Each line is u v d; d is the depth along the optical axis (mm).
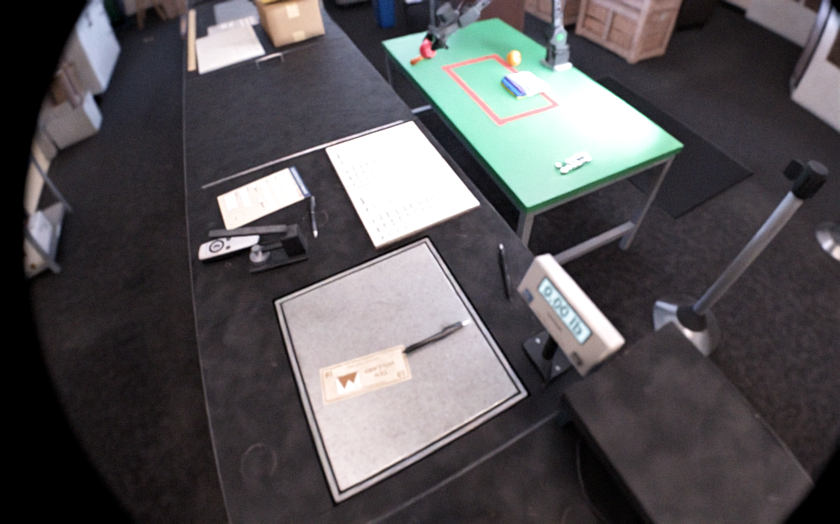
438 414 621
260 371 664
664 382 469
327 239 865
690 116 2911
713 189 2347
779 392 1510
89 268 1953
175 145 2698
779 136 2774
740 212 2225
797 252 2018
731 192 2341
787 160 2576
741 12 4657
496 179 1436
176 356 1638
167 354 1642
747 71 3504
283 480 550
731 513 364
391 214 900
